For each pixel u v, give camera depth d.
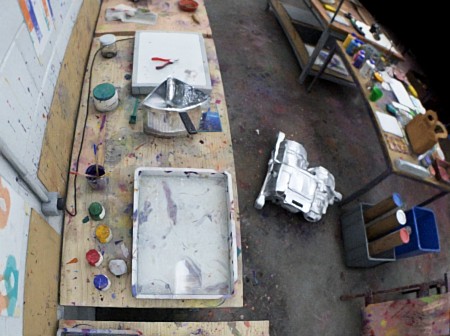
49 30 0.736
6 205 0.665
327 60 1.747
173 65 1.206
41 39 0.695
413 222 1.534
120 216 1.147
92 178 1.163
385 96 1.418
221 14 2.433
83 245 1.130
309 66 1.994
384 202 1.500
